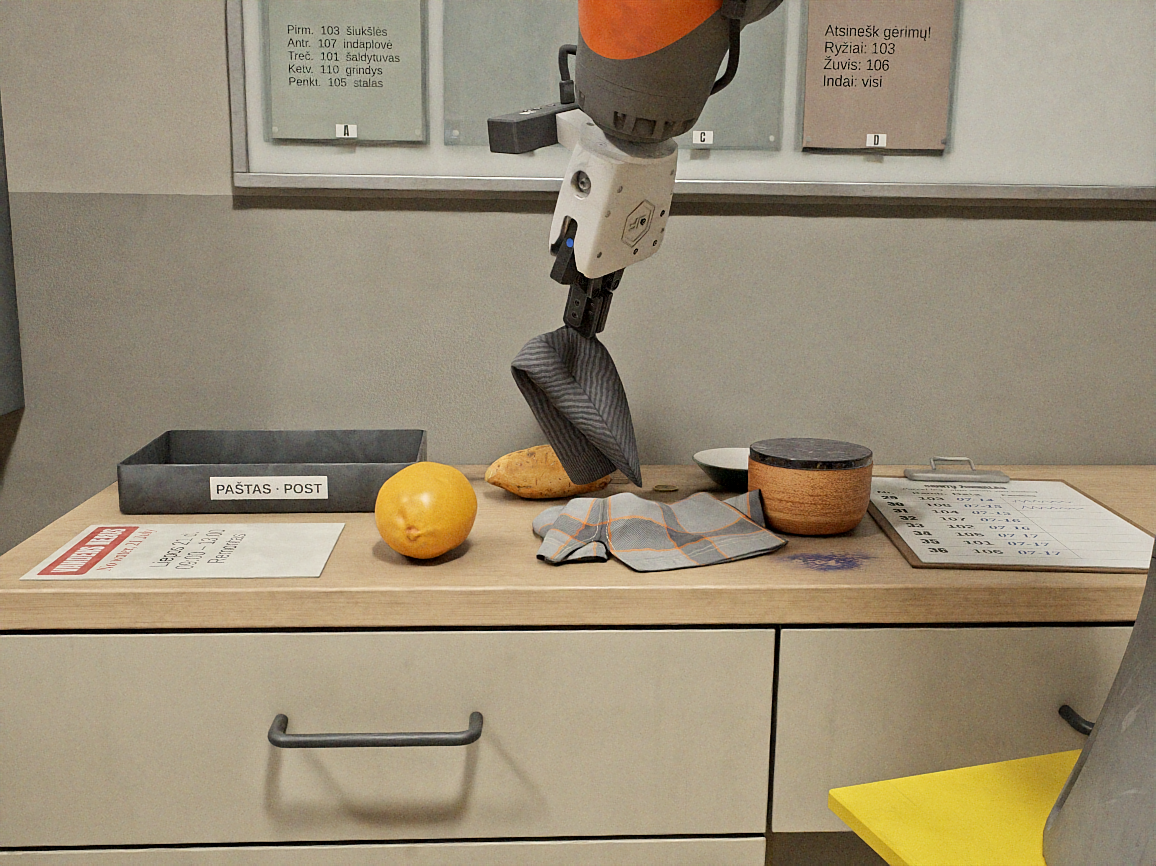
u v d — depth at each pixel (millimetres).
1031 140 1183
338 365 1197
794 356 1223
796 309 1213
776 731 848
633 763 845
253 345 1188
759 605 826
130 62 1131
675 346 1213
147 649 808
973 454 1254
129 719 817
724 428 1233
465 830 847
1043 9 1159
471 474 1172
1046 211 1209
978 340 1231
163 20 1125
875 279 1212
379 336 1194
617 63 794
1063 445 1258
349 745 789
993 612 837
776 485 942
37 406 1187
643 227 911
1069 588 837
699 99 824
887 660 841
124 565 845
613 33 781
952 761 859
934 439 1248
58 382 1184
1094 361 1242
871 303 1217
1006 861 567
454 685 826
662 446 1232
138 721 817
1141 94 1181
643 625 836
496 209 1177
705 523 950
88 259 1163
